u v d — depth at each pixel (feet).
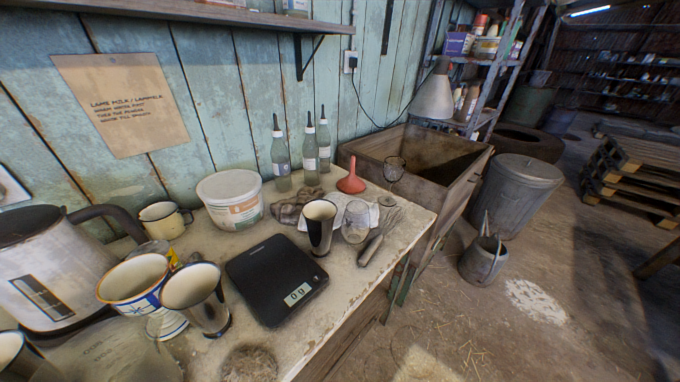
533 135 8.772
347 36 2.899
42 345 1.262
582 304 4.478
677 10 17.341
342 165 3.709
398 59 3.933
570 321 4.172
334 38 2.764
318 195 2.591
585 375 3.455
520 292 4.645
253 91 2.313
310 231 1.717
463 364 3.513
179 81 1.832
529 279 4.929
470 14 5.285
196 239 2.018
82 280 1.264
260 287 1.594
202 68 1.909
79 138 1.554
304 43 2.501
